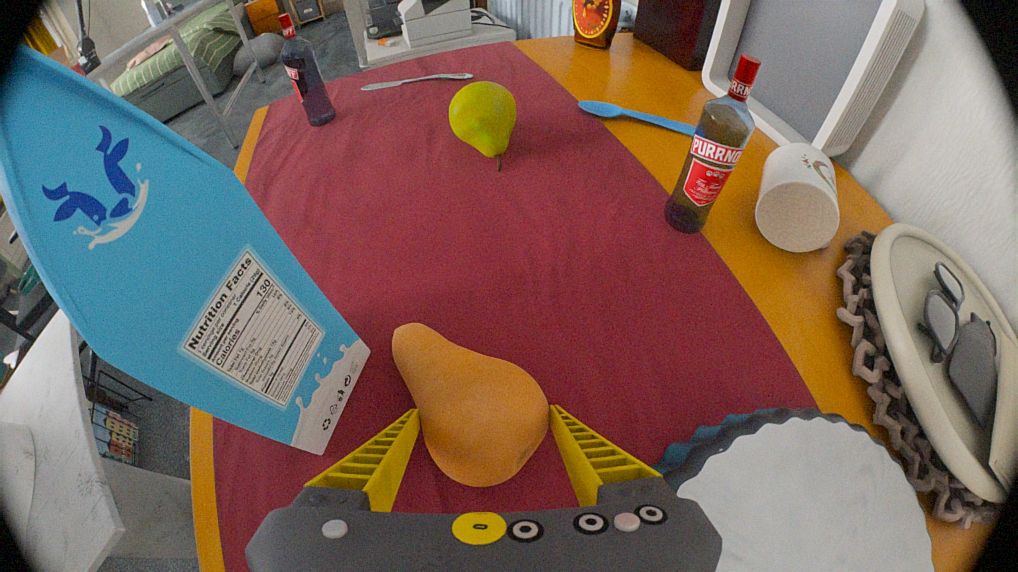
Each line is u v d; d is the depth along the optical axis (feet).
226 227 0.360
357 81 1.615
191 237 0.315
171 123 7.528
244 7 9.149
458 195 1.065
